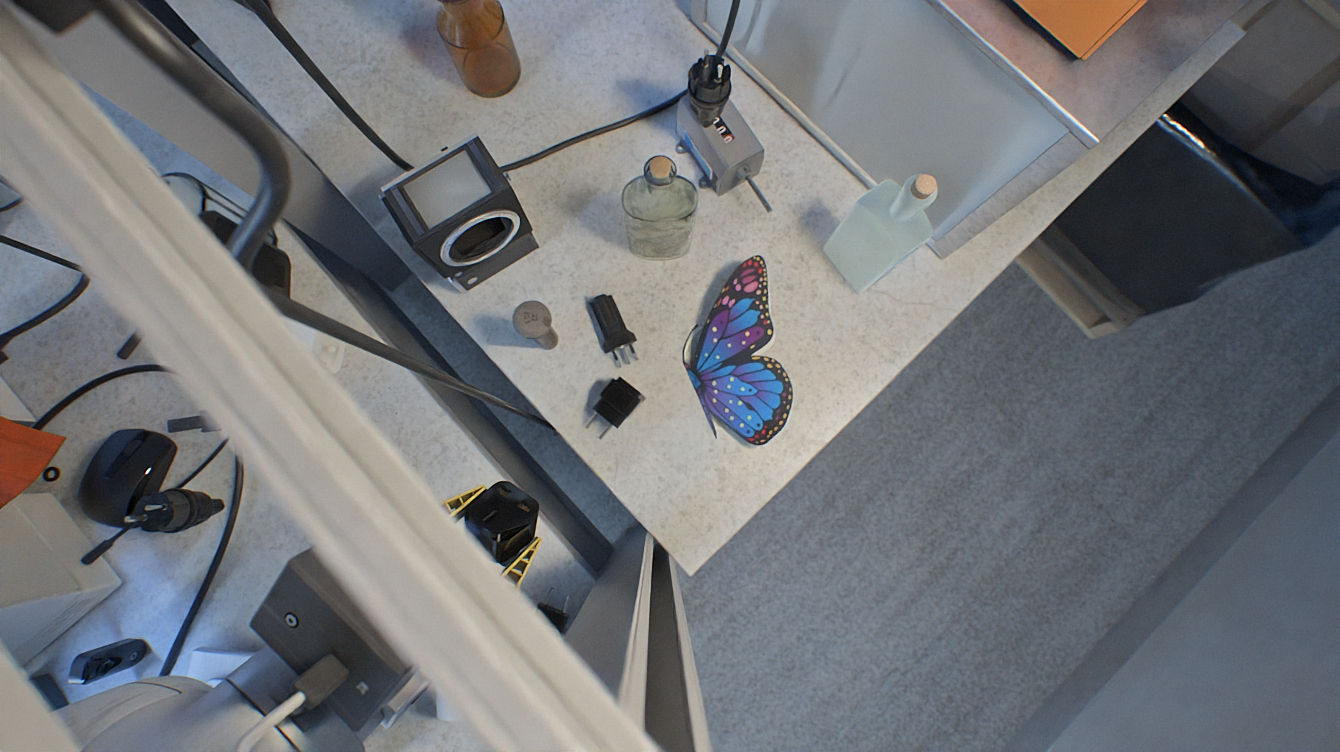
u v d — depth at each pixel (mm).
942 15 457
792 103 689
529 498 414
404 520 124
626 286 674
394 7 726
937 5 454
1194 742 1069
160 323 102
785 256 680
